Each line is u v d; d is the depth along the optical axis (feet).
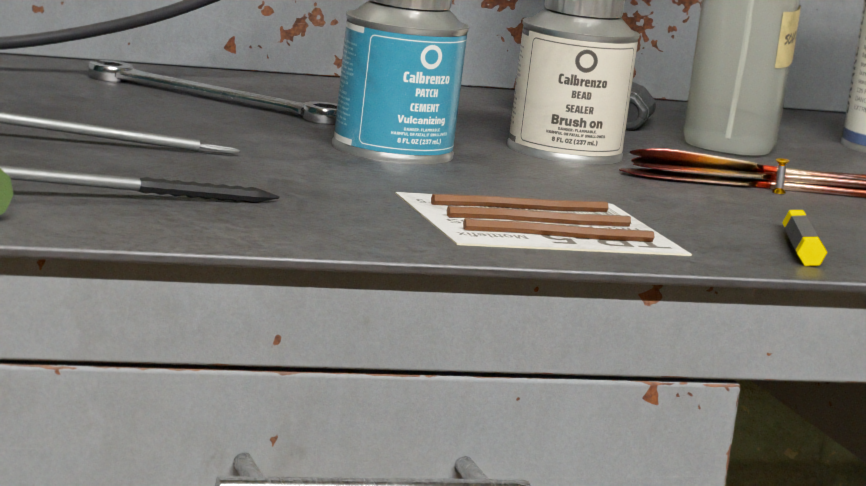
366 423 3.413
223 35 4.914
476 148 4.341
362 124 4.102
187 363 3.297
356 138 4.114
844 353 3.626
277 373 3.351
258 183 3.765
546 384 3.487
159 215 3.437
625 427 3.548
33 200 3.436
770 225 3.935
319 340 3.349
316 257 3.288
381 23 4.054
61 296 3.213
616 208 3.904
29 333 3.213
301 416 3.379
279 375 3.352
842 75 5.392
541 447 3.513
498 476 3.504
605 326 3.485
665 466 3.588
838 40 5.364
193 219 3.438
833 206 4.187
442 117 4.120
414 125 4.090
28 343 3.216
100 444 3.295
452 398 3.446
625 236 3.637
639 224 3.791
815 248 3.627
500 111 4.821
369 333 3.370
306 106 4.413
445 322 3.402
